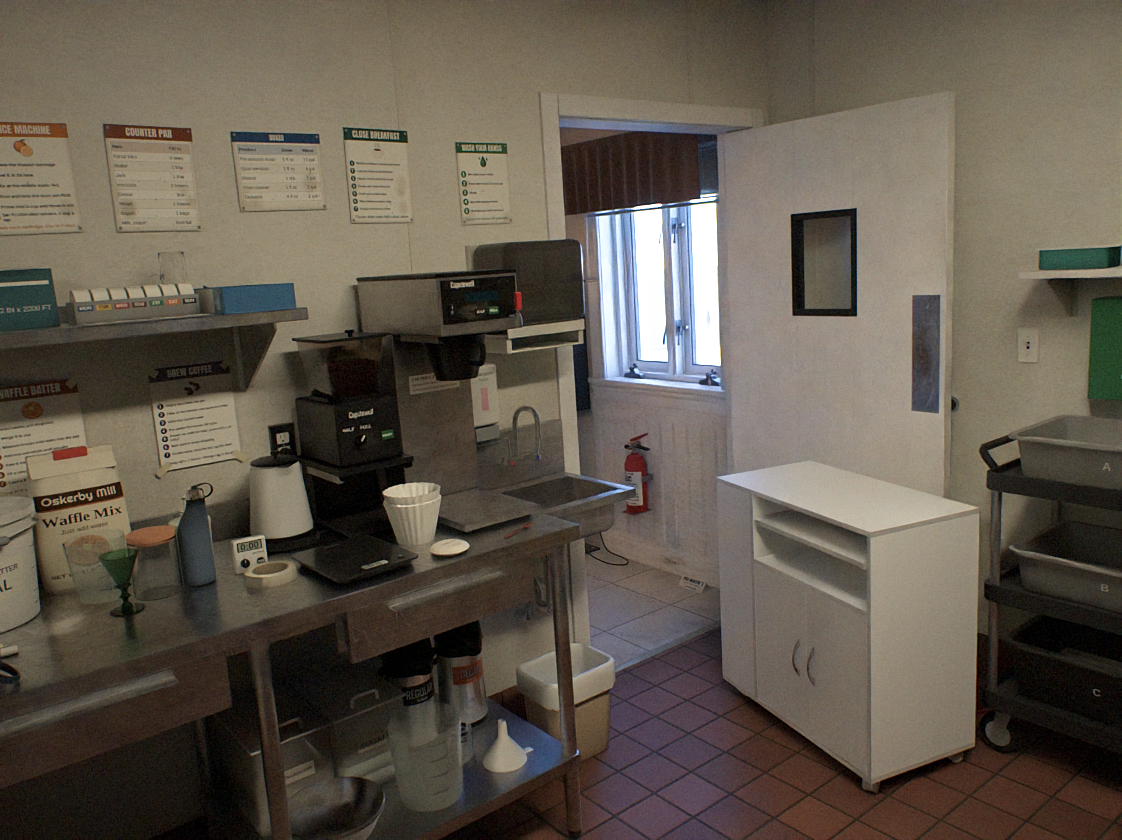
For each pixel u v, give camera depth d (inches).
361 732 91.66
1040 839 92.19
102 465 80.59
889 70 124.20
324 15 94.90
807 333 133.38
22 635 70.62
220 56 88.74
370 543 85.78
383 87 99.88
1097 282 107.89
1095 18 103.66
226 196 90.43
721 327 154.83
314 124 95.38
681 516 170.64
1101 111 104.68
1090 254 102.37
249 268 92.58
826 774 105.75
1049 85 108.60
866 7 125.38
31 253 80.31
